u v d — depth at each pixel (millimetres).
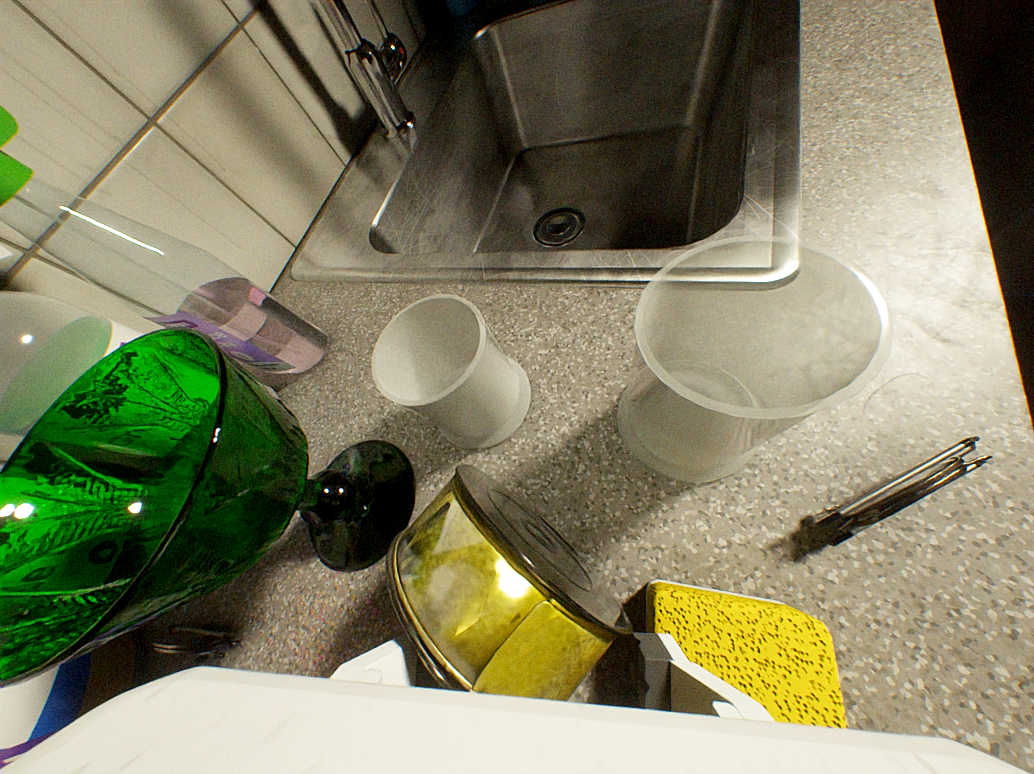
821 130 241
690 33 432
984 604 132
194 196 303
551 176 570
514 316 259
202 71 295
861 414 168
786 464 170
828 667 117
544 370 233
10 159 162
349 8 409
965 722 123
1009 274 813
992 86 828
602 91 513
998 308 168
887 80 241
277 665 208
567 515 191
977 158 836
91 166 247
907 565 143
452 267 299
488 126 541
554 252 270
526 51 495
